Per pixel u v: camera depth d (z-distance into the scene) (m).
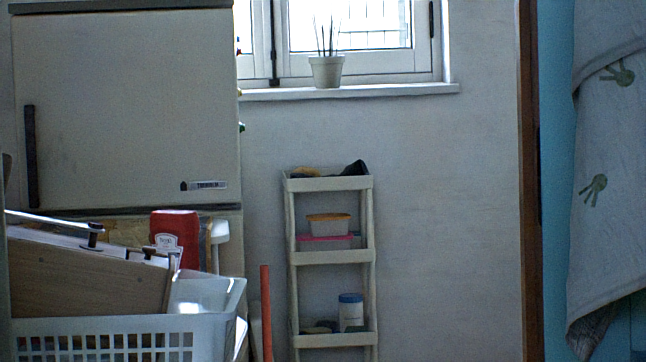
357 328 4.593
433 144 4.757
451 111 4.750
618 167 1.605
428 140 4.754
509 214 4.794
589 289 1.624
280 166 4.732
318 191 4.747
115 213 4.180
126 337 1.846
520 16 1.811
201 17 4.085
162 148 4.113
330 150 4.737
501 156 4.774
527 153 1.828
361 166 4.590
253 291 4.764
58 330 1.846
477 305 4.816
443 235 4.787
